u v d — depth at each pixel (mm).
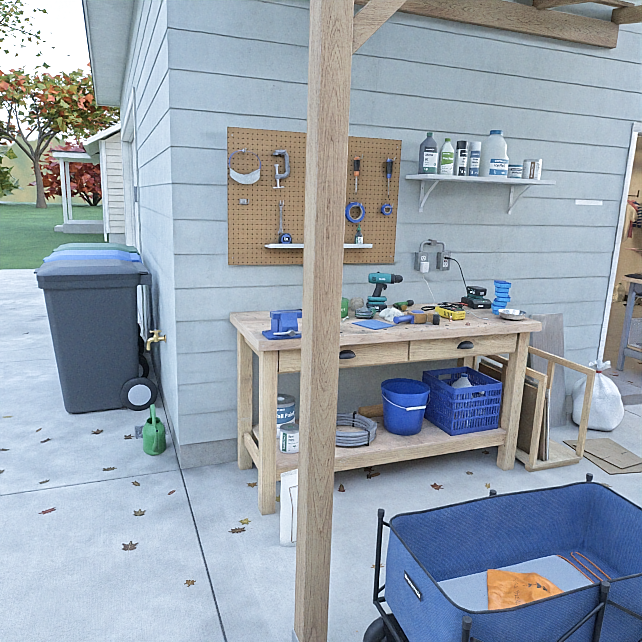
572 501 1968
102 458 3149
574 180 3607
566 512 1975
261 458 2581
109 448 3274
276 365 2489
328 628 1959
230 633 1922
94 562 2266
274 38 2723
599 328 3993
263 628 1949
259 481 2642
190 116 2666
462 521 1816
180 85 2618
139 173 5325
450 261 3396
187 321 2885
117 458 3155
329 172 1455
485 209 3403
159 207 3411
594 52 3435
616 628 1490
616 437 3669
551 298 3757
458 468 3169
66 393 3674
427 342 2775
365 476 3043
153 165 3718
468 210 3359
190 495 2793
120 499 2736
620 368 5160
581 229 3723
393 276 3028
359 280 3193
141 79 4393
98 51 6541
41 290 8294
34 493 2764
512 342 2978
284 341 2428
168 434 3490
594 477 3116
